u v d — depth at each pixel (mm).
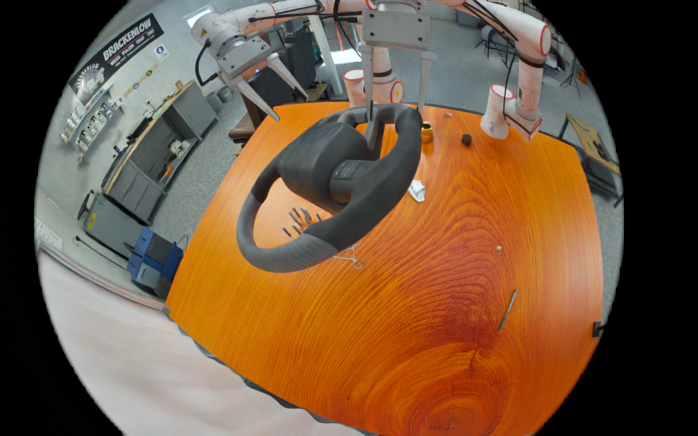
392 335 553
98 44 895
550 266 465
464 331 494
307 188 309
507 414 295
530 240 534
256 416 386
